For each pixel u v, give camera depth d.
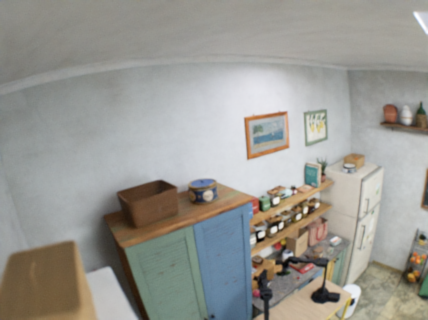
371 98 3.096
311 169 2.873
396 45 1.330
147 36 1.157
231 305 2.049
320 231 2.995
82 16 0.671
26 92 1.351
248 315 2.208
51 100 1.470
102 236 1.826
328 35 1.338
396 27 0.895
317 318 1.826
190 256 1.714
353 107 3.408
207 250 1.799
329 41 1.529
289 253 2.809
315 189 2.837
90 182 1.724
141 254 1.515
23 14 0.470
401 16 0.710
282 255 2.782
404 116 2.543
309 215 2.939
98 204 1.779
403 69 2.492
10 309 0.415
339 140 3.379
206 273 1.818
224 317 2.032
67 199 1.642
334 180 3.023
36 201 1.508
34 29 0.616
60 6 0.531
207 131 2.185
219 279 1.913
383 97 2.918
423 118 2.304
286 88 2.621
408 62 2.067
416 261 2.518
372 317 2.427
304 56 2.394
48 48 0.889
